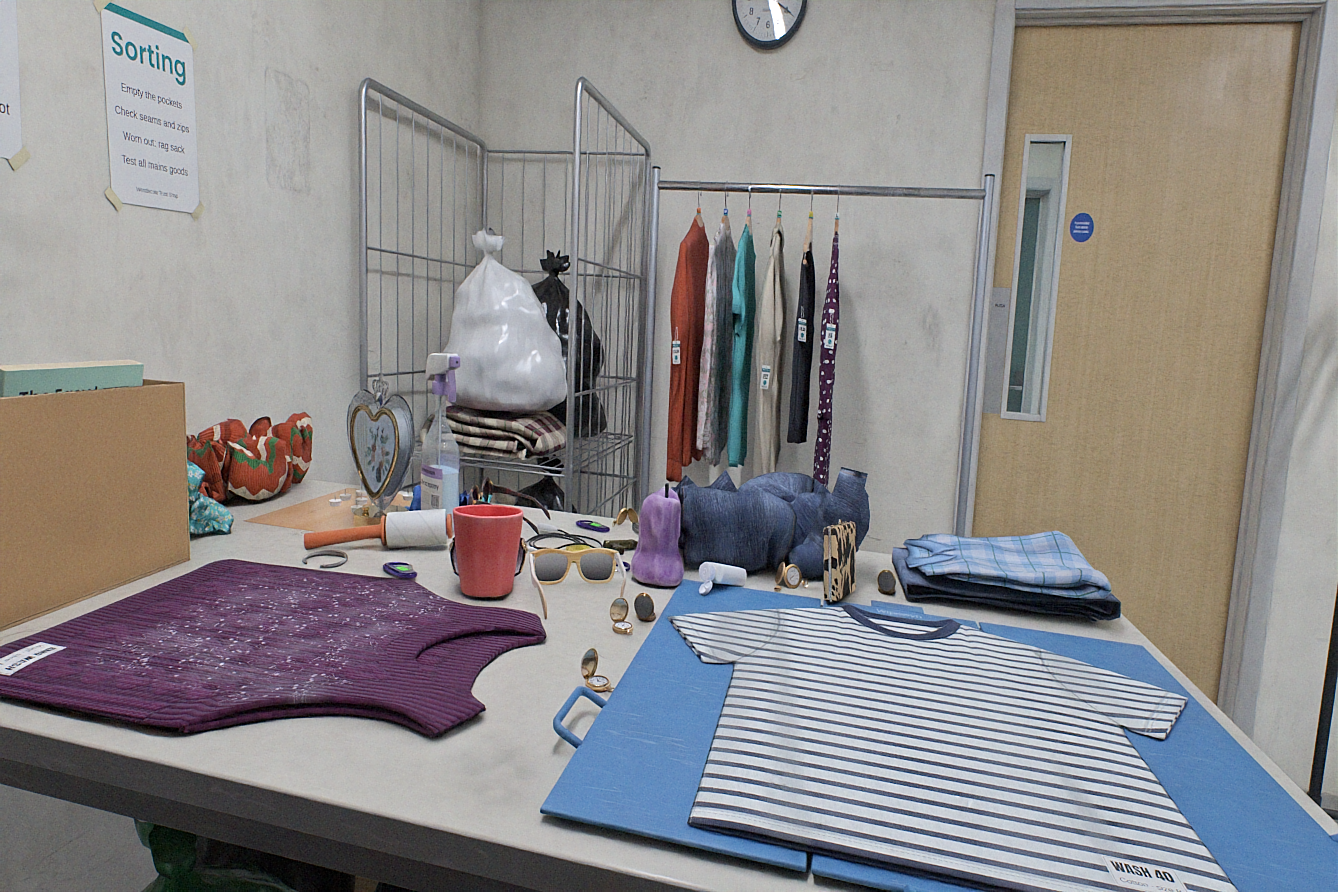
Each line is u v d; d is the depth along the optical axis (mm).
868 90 2595
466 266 2798
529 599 1108
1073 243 2565
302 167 1989
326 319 2120
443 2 2619
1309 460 2405
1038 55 2533
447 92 2682
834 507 1264
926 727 784
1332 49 2273
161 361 1608
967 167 2548
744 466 2822
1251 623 2474
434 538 1290
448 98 2691
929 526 2691
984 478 2704
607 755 704
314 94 2017
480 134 2929
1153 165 2488
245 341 1834
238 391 1822
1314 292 2358
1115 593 2643
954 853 593
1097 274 2557
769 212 2710
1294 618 2459
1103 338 2573
